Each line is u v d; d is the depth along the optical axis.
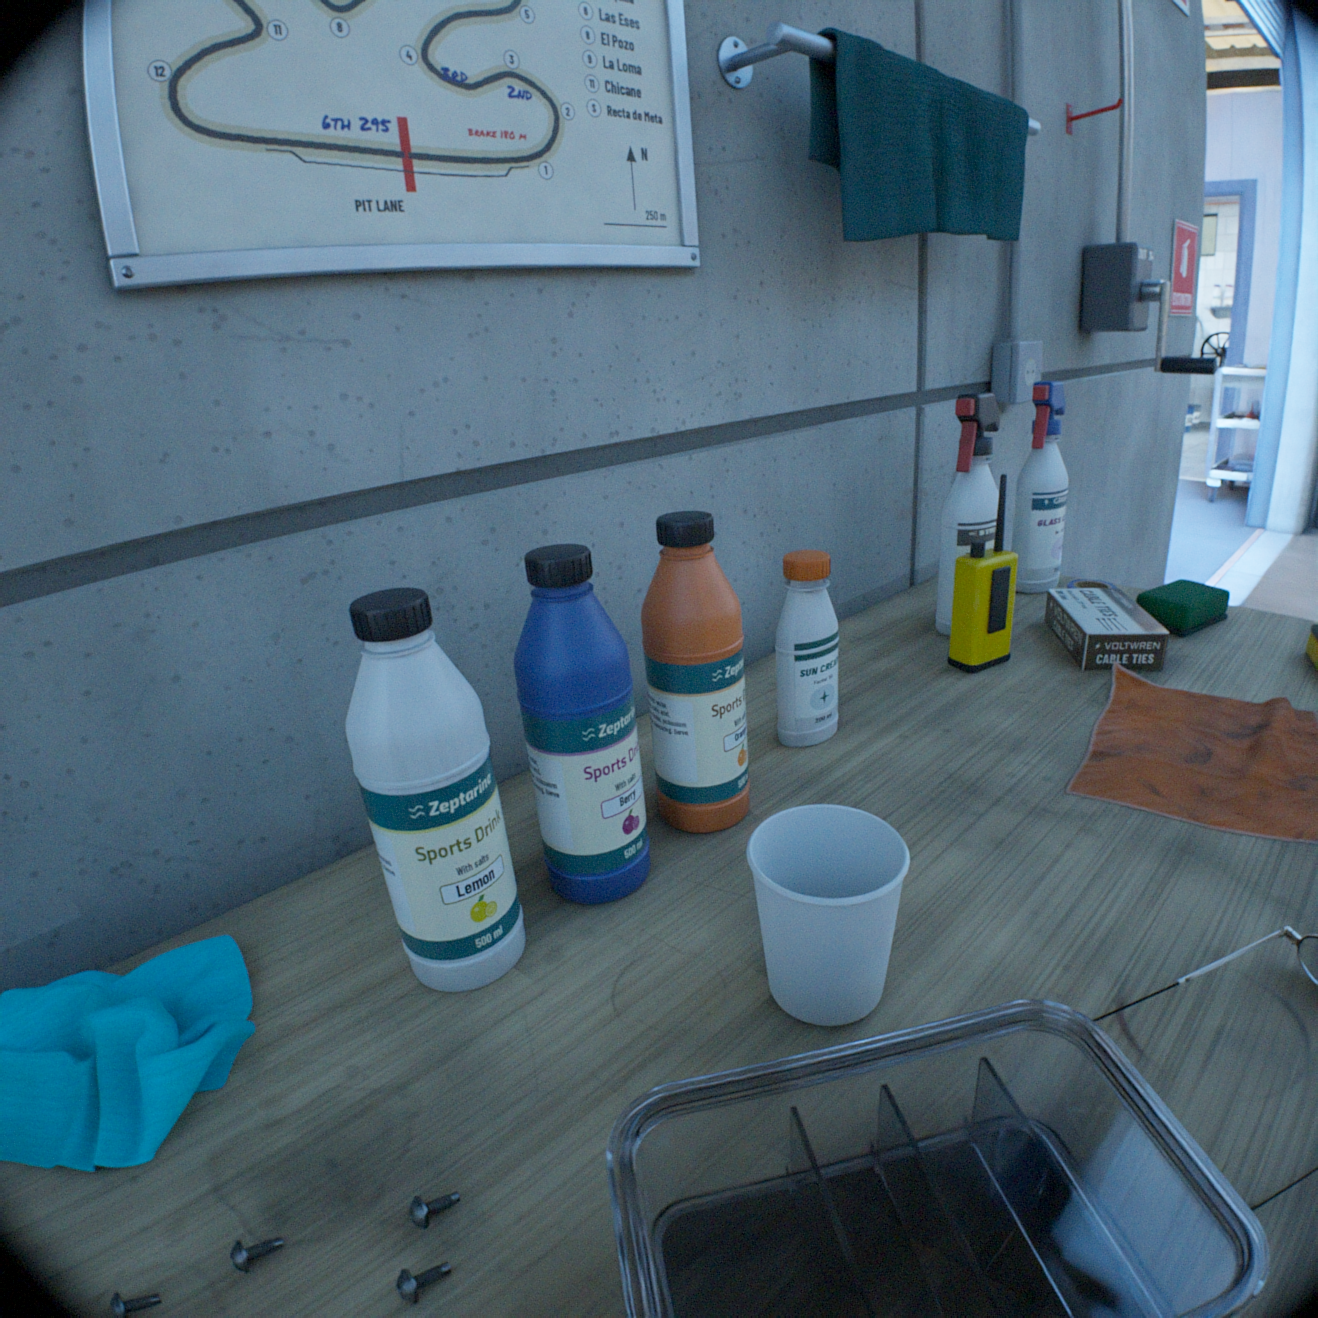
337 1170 0.325
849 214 0.647
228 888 0.500
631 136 0.573
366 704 0.366
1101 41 1.117
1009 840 0.516
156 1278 0.271
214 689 0.468
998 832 0.525
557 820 0.465
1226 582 3.523
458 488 0.558
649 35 0.560
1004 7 0.900
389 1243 0.293
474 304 0.528
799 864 0.422
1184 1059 0.343
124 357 0.392
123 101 0.350
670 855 0.529
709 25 0.602
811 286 0.765
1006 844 0.512
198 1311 0.260
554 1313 0.266
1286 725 0.604
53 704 0.405
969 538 0.806
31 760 0.402
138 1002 0.371
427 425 0.526
